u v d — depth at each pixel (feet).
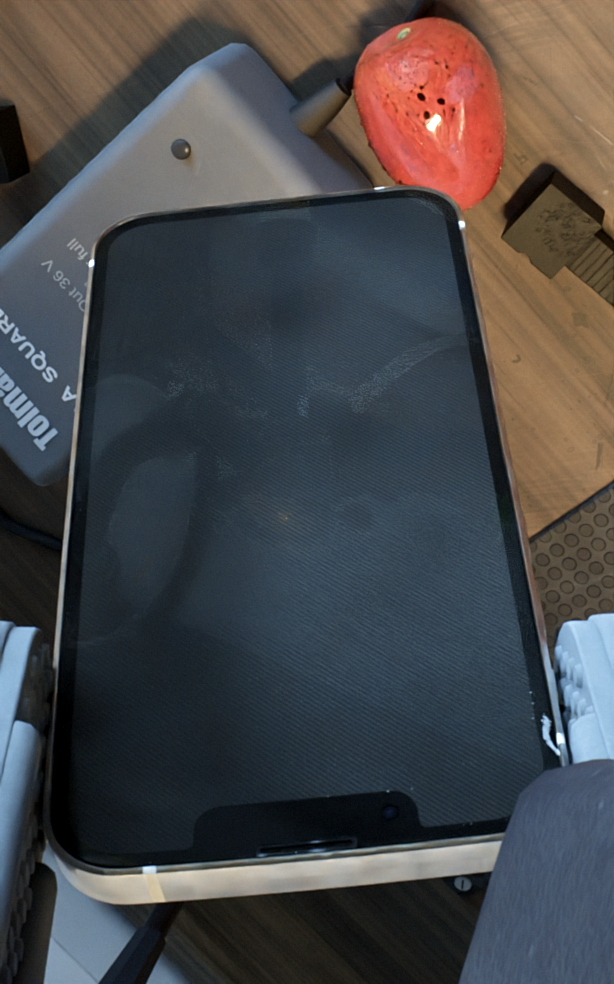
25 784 0.556
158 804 0.617
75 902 2.327
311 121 2.002
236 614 0.694
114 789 0.624
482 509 0.732
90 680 0.669
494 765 0.621
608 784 0.166
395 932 2.476
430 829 0.600
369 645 0.675
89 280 0.891
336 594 0.699
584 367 2.091
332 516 0.736
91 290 0.885
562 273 2.061
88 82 2.172
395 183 1.965
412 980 2.499
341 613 0.690
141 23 2.124
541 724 0.635
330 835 0.601
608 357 2.077
